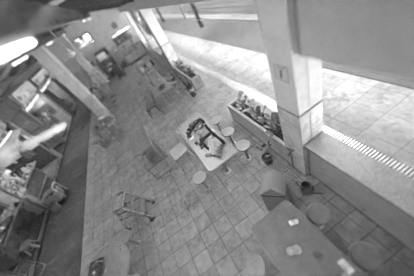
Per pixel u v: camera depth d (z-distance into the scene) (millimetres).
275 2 1667
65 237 4969
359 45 1393
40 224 5796
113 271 2948
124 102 9579
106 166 6391
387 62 1307
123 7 10073
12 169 7732
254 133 4503
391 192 2042
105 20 12545
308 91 2287
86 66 10906
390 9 1118
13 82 9608
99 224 4769
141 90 9686
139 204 4656
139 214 3981
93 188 5879
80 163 7298
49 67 6492
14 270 4949
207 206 3861
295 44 1847
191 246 3459
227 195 3838
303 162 3160
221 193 3924
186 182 4501
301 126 2578
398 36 1166
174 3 3671
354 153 2467
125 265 2931
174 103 7301
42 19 1592
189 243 3510
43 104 10609
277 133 3789
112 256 3133
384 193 2062
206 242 3396
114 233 4385
